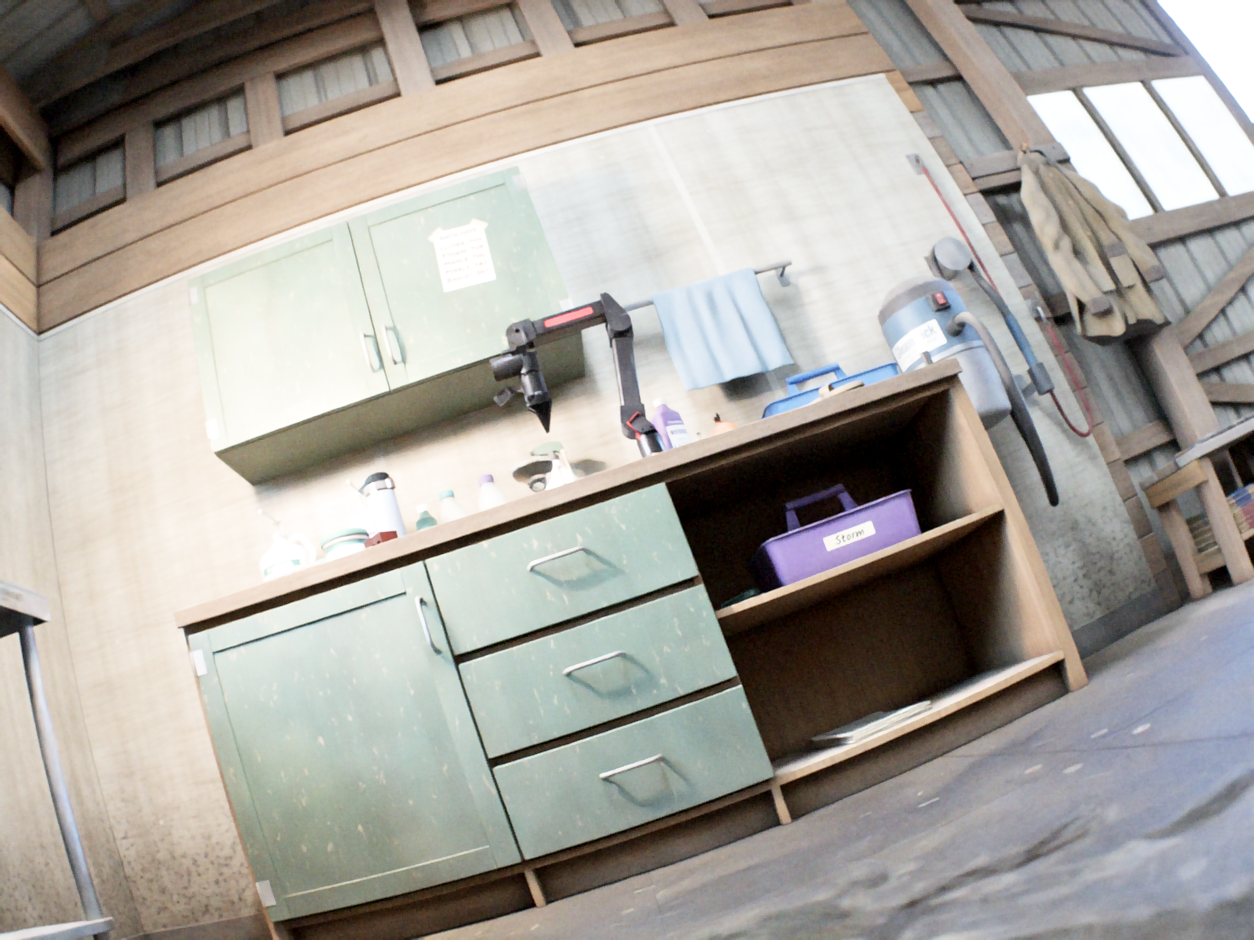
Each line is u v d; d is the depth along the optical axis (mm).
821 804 1863
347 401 2397
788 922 982
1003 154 3076
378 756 1843
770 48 3221
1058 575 2542
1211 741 864
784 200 2962
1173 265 3273
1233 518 2239
